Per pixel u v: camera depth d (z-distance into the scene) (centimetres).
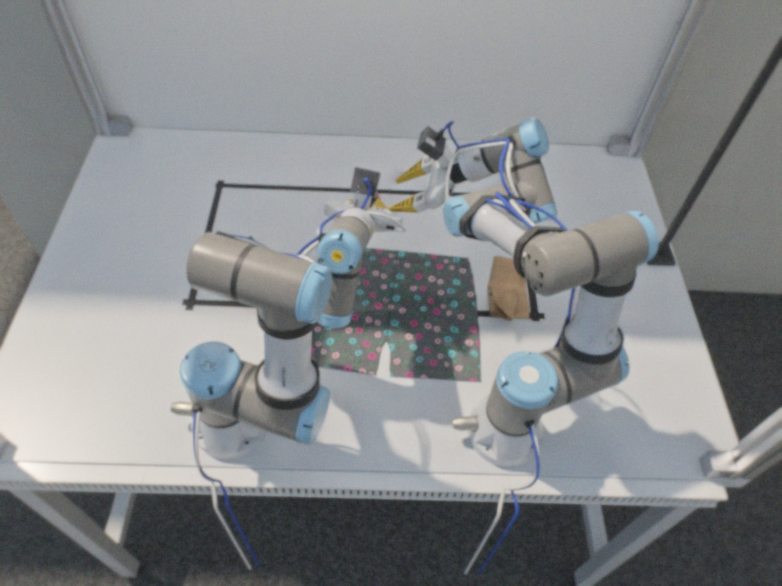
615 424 112.0
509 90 144.9
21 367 114.1
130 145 150.7
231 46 136.8
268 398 87.2
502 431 100.9
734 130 108.0
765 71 99.0
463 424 105.1
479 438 105.3
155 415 109.5
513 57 138.1
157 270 128.5
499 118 151.3
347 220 97.3
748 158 192.9
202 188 143.0
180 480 103.2
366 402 112.6
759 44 162.5
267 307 77.1
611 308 88.7
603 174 151.1
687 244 225.3
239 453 104.3
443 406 112.7
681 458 108.6
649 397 115.5
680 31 129.1
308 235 135.8
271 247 133.4
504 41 135.1
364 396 113.3
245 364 94.9
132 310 122.4
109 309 122.3
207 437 101.9
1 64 172.6
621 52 136.8
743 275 238.7
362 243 94.7
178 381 113.6
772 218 213.6
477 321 123.9
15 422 107.8
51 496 126.6
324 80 143.4
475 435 106.1
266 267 75.9
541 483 105.3
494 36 134.2
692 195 120.8
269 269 75.8
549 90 144.8
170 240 133.4
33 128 190.2
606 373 96.2
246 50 137.6
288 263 76.4
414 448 107.8
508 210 89.7
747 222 215.5
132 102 148.9
